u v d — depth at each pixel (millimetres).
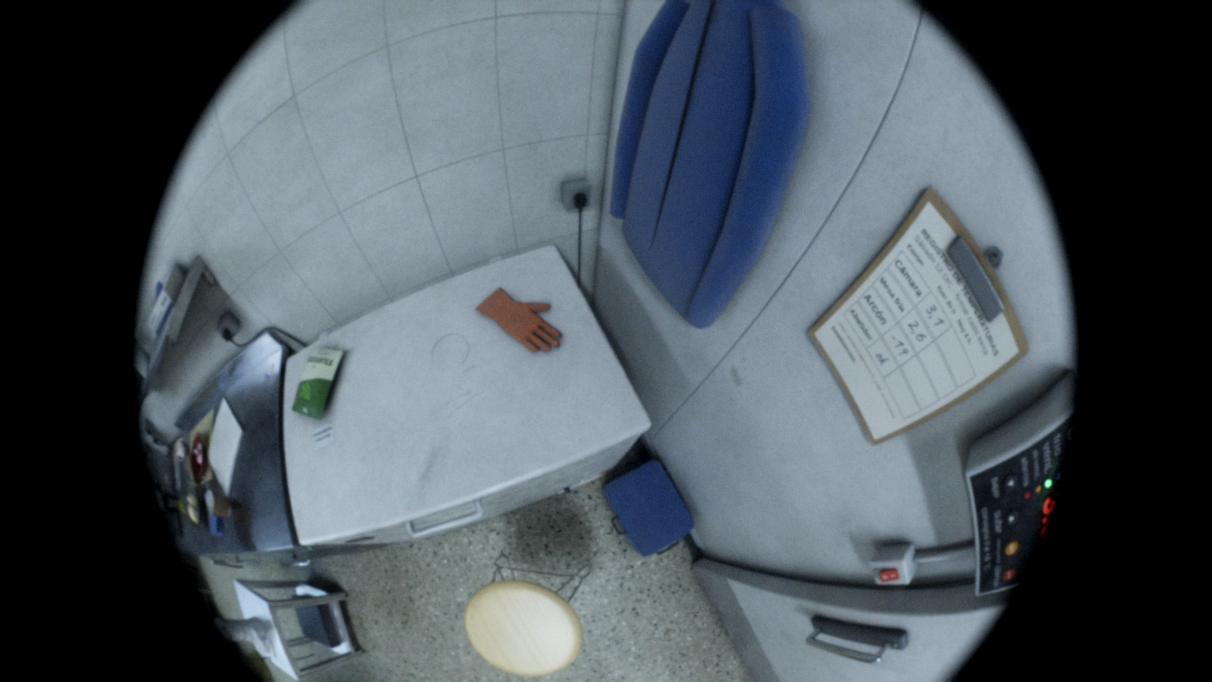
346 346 725
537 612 615
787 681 552
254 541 334
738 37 208
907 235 218
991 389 138
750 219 368
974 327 155
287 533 410
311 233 525
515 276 888
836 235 333
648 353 1129
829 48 159
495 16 327
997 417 126
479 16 310
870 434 355
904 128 149
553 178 844
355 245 660
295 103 214
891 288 269
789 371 524
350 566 1000
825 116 245
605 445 686
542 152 746
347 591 910
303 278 605
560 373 755
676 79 346
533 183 829
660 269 658
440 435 650
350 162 459
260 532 364
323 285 679
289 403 605
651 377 1181
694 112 358
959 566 135
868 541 371
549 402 718
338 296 751
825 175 302
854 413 393
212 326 373
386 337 754
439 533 1121
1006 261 85
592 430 696
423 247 820
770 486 673
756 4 148
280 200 377
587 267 1293
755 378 628
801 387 504
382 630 849
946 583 150
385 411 656
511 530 1288
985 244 111
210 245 234
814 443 501
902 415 290
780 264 459
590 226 1095
